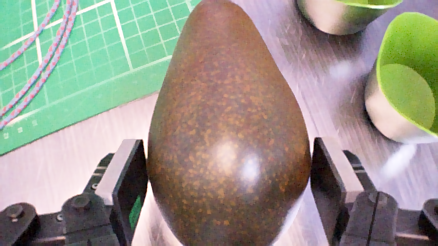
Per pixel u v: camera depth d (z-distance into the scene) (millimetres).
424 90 185
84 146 178
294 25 197
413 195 171
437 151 177
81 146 178
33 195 171
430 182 173
